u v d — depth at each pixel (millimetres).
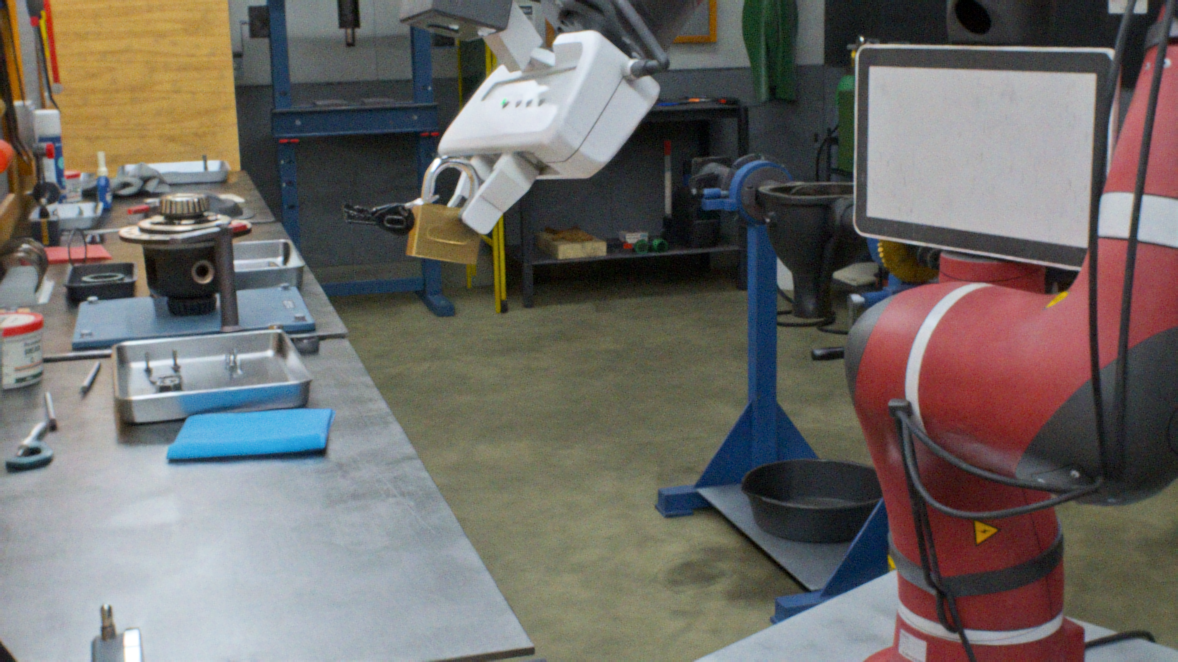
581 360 5743
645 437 4716
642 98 819
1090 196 1077
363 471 1523
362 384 1872
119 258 2866
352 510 1406
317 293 2472
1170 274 960
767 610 3365
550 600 3450
